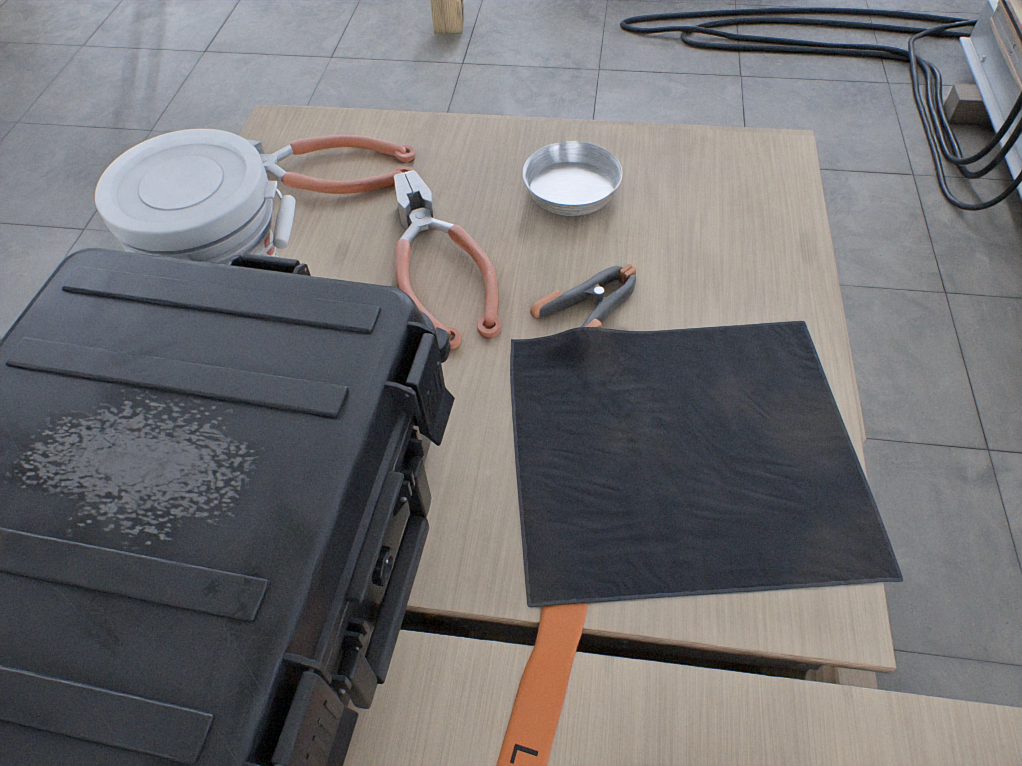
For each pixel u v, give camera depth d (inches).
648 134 50.44
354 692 25.97
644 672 30.01
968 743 28.13
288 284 29.73
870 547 32.71
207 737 20.00
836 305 41.01
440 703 29.57
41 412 26.45
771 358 38.96
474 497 34.82
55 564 22.88
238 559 22.95
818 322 40.34
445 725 29.08
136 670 21.09
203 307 28.98
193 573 22.57
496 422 37.23
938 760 27.83
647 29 113.99
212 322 28.68
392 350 27.72
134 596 22.25
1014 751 27.92
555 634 30.95
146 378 26.99
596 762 28.15
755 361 38.88
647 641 31.27
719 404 37.37
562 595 31.84
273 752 21.09
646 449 35.95
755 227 44.82
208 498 24.22
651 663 30.21
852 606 31.27
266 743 20.76
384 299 29.09
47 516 24.03
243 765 19.83
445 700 29.63
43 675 20.98
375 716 29.36
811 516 33.63
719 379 38.27
